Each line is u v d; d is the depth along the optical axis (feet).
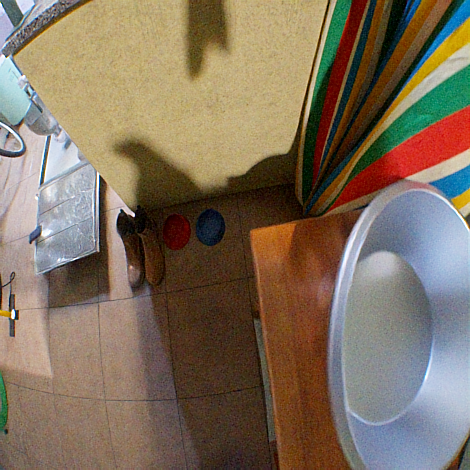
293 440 0.934
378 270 1.138
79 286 3.631
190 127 2.512
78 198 3.530
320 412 0.967
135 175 3.030
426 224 0.937
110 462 2.827
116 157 2.604
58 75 1.409
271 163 3.480
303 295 1.120
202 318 3.540
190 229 3.903
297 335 1.070
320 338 1.064
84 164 3.716
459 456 0.813
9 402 2.843
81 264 3.738
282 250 1.180
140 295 3.618
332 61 1.832
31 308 3.471
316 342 1.059
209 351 3.409
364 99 1.585
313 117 2.451
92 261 3.756
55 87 1.488
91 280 3.665
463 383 0.693
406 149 0.976
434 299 1.037
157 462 2.900
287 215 3.979
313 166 3.054
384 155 1.158
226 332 3.487
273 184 4.075
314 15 1.522
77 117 1.884
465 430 0.526
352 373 1.003
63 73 1.420
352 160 1.799
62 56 1.289
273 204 4.030
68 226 3.391
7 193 4.205
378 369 1.000
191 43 1.635
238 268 3.744
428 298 1.078
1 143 4.549
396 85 1.286
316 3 1.423
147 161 2.844
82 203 3.502
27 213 4.030
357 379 0.994
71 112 1.801
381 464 0.632
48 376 3.145
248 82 2.113
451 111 0.663
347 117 1.952
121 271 3.717
